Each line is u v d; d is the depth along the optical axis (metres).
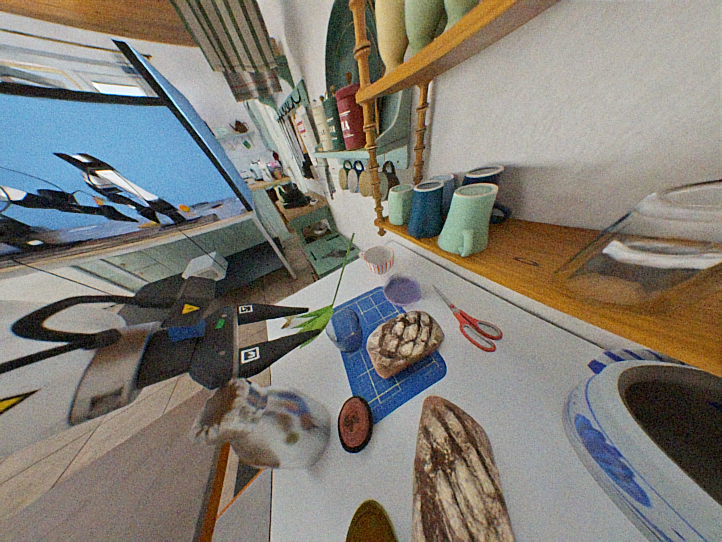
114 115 1.588
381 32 0.262
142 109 1.615
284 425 0.216
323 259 1.250
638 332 0.188
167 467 0.336
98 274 2.091
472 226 0.280
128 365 0.181
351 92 0.439
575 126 0.272
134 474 0.345
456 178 0.419
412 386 0.352
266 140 2.287
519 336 0.391
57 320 0.198
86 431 1.266
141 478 0.338
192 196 1.927
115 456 0.372
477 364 0.364
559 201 0.308
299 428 0.237
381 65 0.433
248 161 2.557
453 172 0.419
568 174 0.291
